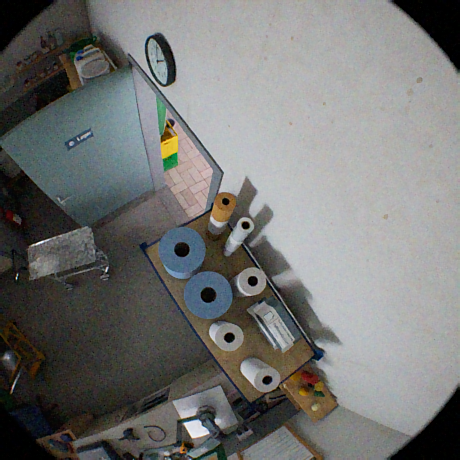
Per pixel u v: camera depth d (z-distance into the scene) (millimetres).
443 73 195
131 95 1558
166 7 663
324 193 612
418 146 314
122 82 1398
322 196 625
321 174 585
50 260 1959
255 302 1204
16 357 1788
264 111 635
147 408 2252
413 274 446
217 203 898
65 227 2950
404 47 226
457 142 238
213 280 997
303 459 958
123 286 2854
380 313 611
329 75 394
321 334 1055
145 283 2906
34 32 1472
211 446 1187
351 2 239
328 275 783
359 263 614
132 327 2721
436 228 348
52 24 1552
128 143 2025
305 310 1086
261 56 509
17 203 2820
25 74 1873
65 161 1679
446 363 393
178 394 1921
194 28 635
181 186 3349
